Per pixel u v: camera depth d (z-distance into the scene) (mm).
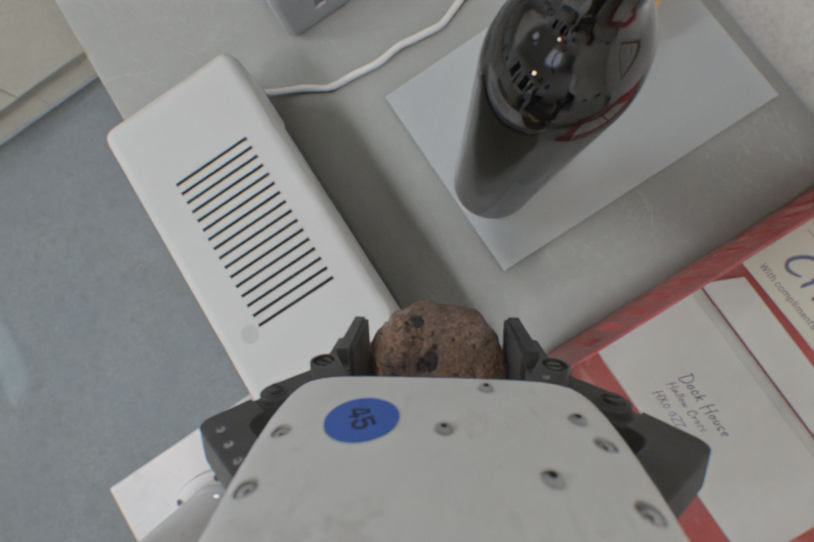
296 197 275
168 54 388
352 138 363
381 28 368
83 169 1392
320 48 372
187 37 387
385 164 358
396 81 362
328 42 372
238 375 1281
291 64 374
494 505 66
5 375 1363
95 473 1304
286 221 274
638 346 317
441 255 346
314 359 148
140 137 290
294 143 310
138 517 430
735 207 325
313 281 269
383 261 351
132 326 1330
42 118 1424
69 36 1191
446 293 344
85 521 1296
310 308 268
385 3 369
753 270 314
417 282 347
